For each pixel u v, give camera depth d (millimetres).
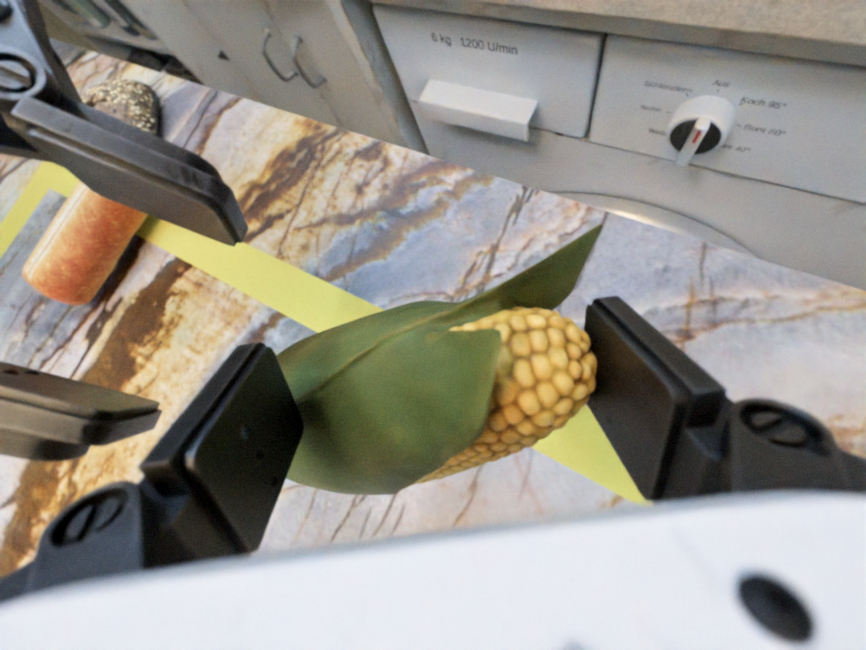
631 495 213
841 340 208
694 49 247
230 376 78
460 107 363
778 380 210
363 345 97
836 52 214
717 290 229
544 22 274
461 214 285
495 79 343
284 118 357
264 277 315
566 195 448
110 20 1280
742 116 272
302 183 331
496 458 93
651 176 371
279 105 1082
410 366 88
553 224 265
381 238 297
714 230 392
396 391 90
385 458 94
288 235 320
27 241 405
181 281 337
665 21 209
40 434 70
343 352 101
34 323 370
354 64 767
